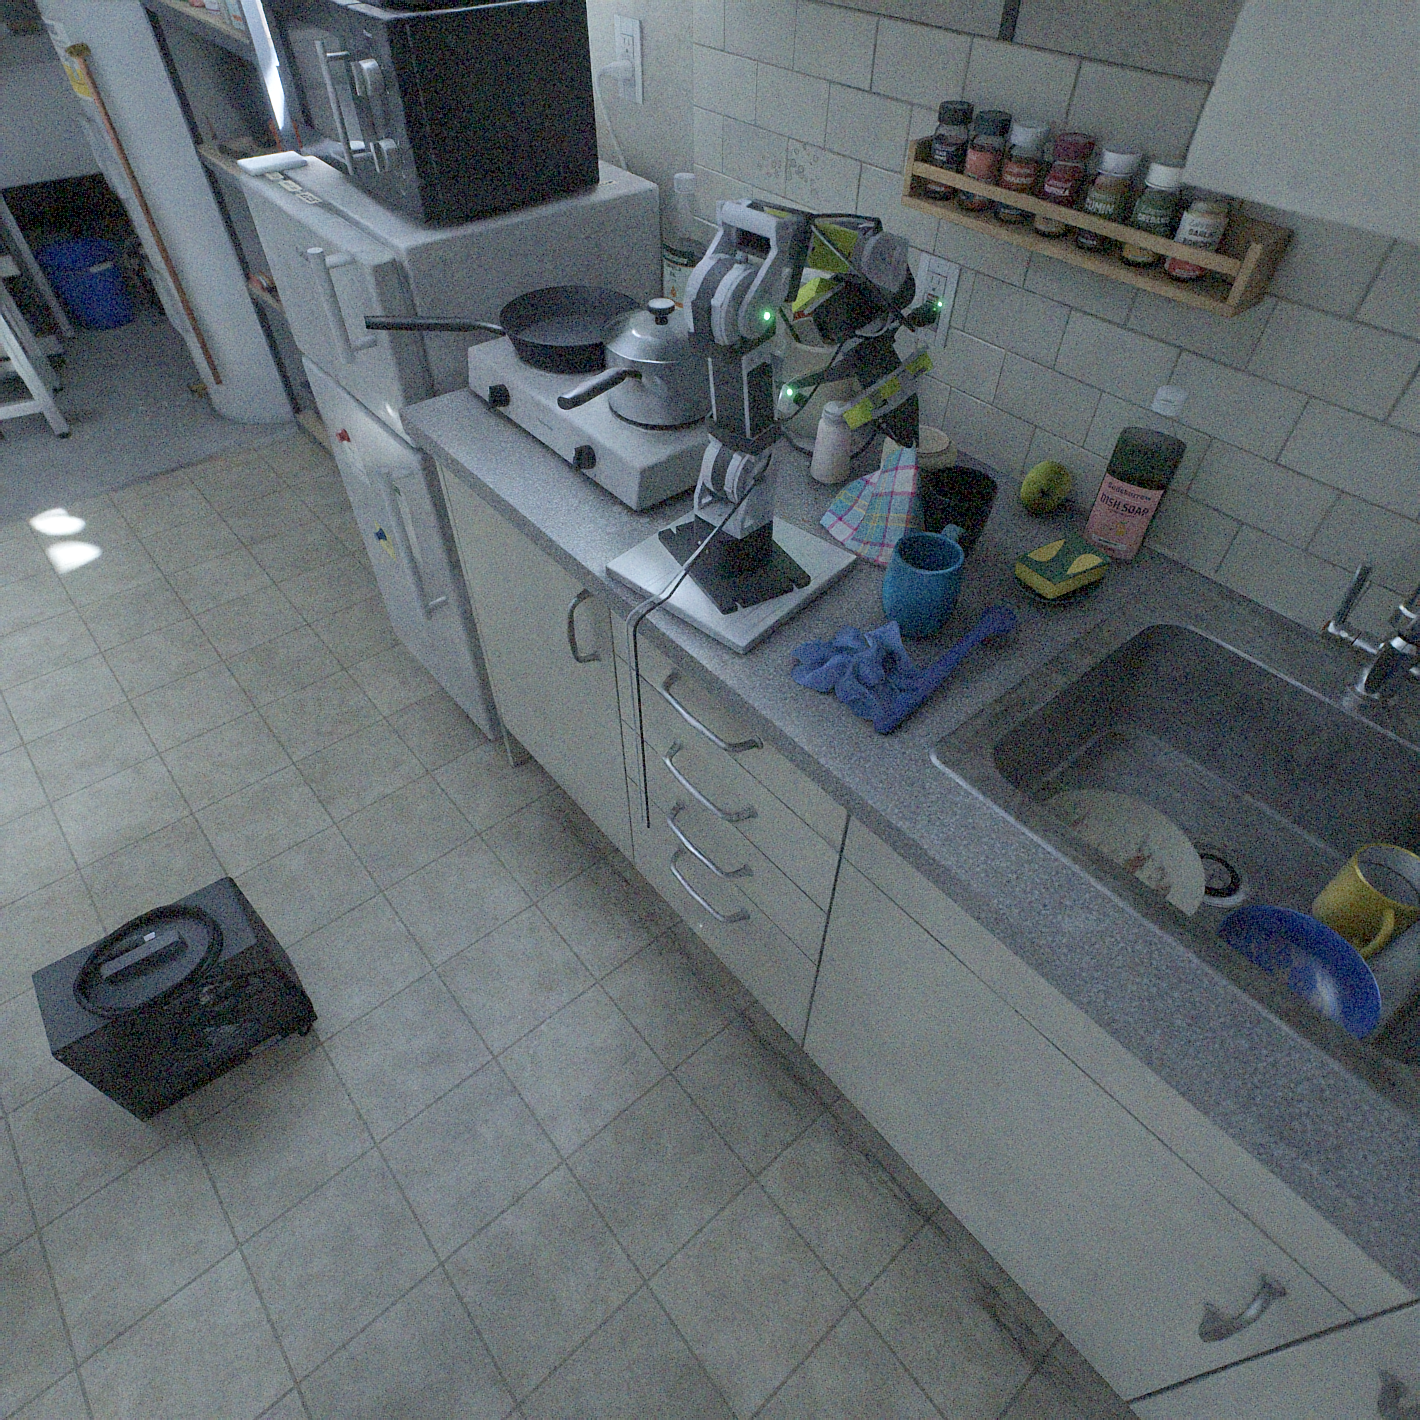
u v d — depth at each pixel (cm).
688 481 125.0
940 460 124.2
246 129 265.4
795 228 84.7
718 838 133.9
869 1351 133.2
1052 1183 105.1
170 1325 134.5
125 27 235.5
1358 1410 81.8
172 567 259.1
